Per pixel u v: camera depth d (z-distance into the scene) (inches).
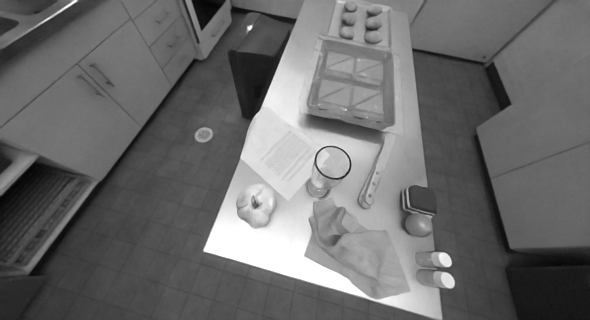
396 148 26.93
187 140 65.89
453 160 67.83
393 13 44.45
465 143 71.62
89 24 42.69
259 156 25.16
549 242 43.88
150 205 55.20
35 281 43.55
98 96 47.88
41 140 39.40
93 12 42.89
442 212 58.81
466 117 77.80
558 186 44.61
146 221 53.15
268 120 28.00
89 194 54.24
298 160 25.17
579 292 38.33
